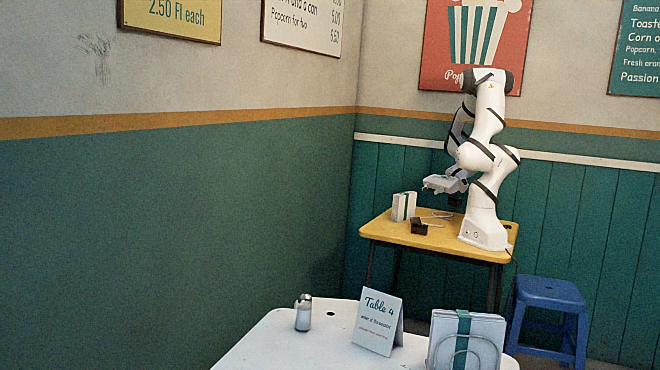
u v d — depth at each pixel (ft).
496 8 8.100
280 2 5.837
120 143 3.810
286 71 6.319
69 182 3.415
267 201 6.297
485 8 8.156
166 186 4.392
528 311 8.698
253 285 6.244
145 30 3.849
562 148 8.127
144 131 4.039
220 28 4.775
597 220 8.086
